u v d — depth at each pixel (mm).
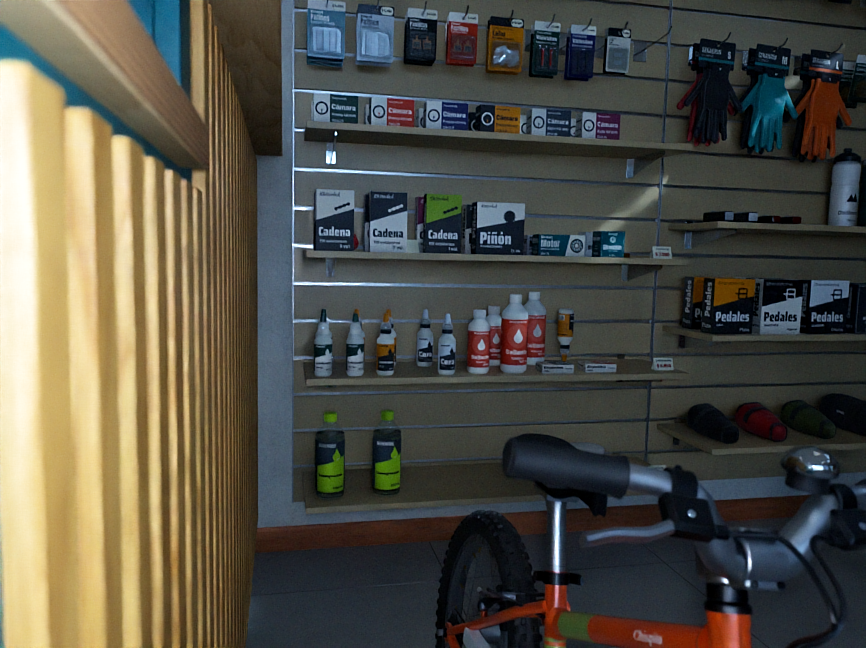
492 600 989
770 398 2172
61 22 197
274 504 1893
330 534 1924
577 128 1784
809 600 1693
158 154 441
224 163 790
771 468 2200
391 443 1672
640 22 1952
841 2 2012
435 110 1676
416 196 1870
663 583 1763
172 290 430
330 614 1575
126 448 316
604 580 1772
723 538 548
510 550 1053
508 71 1775
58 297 208
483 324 1721
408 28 1703
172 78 366
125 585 322
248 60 890
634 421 2083
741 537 551
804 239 2138
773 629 1556
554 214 1958
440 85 1852
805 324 1925
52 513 203
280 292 1838
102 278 258
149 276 368
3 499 192
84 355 250
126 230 306
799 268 2145
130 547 321
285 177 1810
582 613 838
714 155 2056
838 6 2079
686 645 635
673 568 1850
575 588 1726
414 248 1737
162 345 386
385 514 1963
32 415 191
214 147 676
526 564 1044
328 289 1846
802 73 1991
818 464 579
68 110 241
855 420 1998
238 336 1045
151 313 370
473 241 1738
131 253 309
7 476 191
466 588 1713
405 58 1733
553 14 1897
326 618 1558
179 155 473
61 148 211
